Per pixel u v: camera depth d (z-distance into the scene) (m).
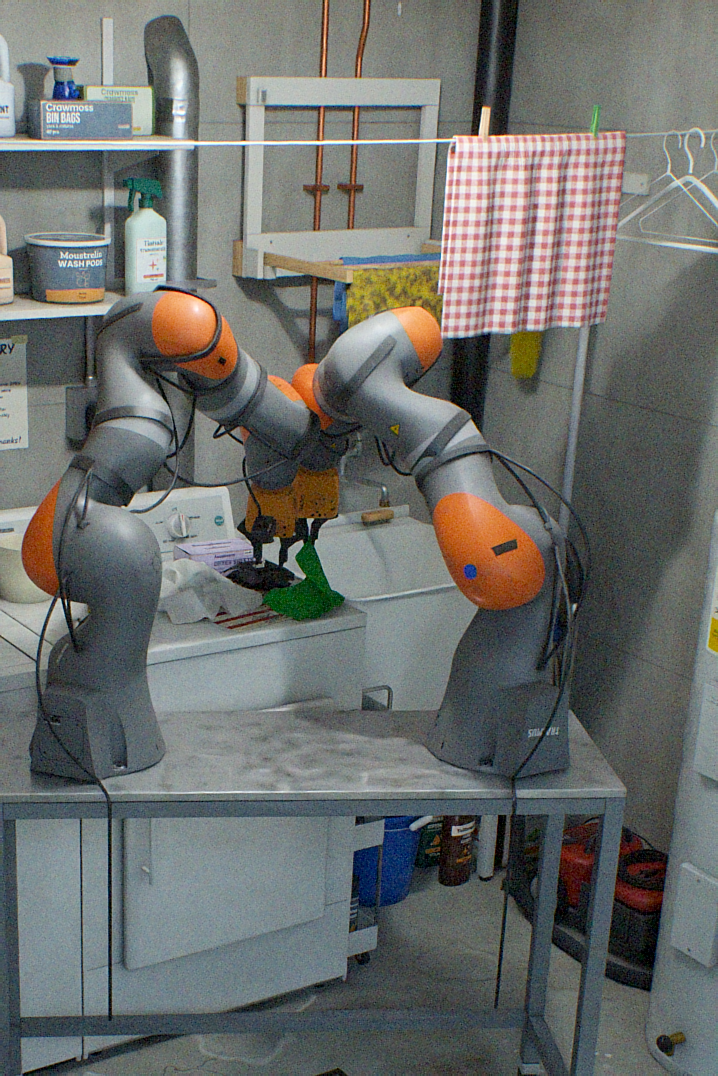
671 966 3.616
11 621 3.495
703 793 3.435
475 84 4.243
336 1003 3.895
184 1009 3.720
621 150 3.339
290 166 4.079
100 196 3.853
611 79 4.004
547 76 4.181
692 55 3.789
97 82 3.761
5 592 3.613
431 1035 3.781
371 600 3.908
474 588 2.851
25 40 3.648
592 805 2.926
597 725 4.434
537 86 4.216
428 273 3.852
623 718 4.345
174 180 3.823
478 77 4.225
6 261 3.588
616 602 4.292
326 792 2.877
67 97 3.571
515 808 2.883
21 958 3.439
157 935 3.570
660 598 4.158
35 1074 3.602
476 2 4.198
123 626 2.843
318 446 3.369
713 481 3.947
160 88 3.763
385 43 4.103
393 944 4.156
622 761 4.377
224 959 3.732
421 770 2.970
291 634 3.520
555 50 4.143
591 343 4.208
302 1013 3.463
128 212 3.901
